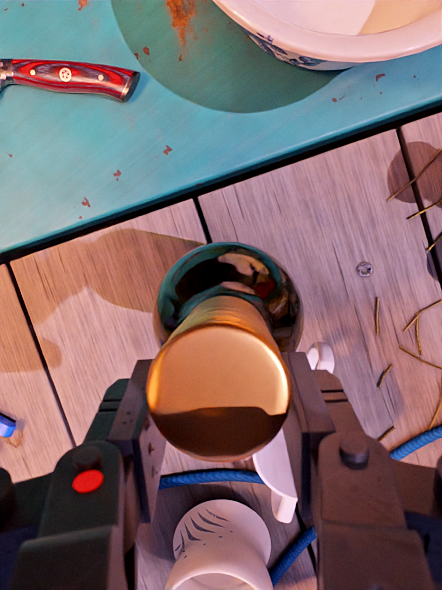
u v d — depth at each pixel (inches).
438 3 11.77
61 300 16.18
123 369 16.31
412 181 14.97
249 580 12.25
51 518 2.67
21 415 16.75
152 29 15.11
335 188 15.26
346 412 3.80
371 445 3.09
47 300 16.21
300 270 15.61
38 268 16.11
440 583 2.88
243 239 15.62
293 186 15.33
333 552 2.11
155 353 16.17
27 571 2.13
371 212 15.27
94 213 15.86
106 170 15.68
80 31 15.26
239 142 15.32
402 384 15.80
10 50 15.46
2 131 15.76
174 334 4.04
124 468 3.33
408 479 3.03
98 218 15.98
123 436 3.44
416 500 2.86
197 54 15.11
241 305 5.24
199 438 3.69
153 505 3.82
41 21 15.30
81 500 2.79
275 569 16.45
